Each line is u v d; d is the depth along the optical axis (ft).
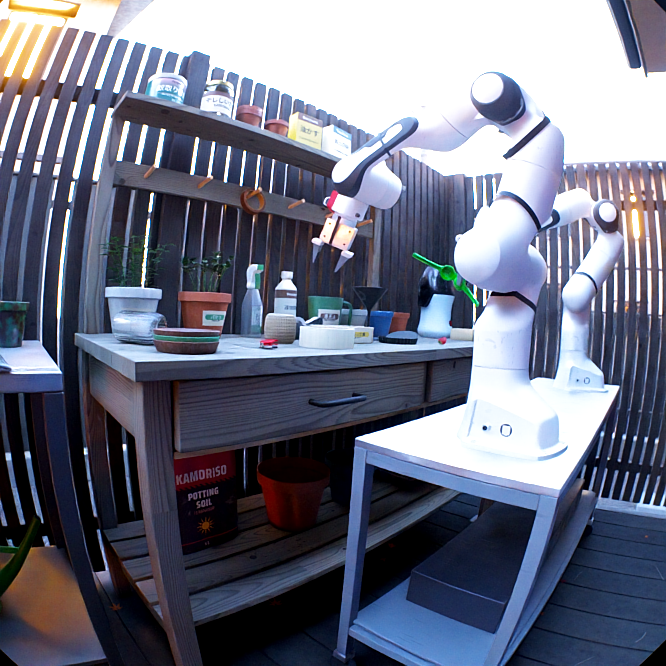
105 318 3.305
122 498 3.410
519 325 2.192
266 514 3.820
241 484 4.433
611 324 5.298
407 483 4.566
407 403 3.256
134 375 1.700
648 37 4.135
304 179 4.843
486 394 2.234
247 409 2.185
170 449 1.923
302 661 2.543
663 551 3.338
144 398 1.822
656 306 4.722
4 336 2.102
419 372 3.350
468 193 7.157
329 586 3.766
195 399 1.960
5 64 2.165
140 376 1.714
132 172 3.152
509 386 2.172
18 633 1.441
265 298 4.605
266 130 3.635
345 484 4.093
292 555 3.074
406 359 3.138
